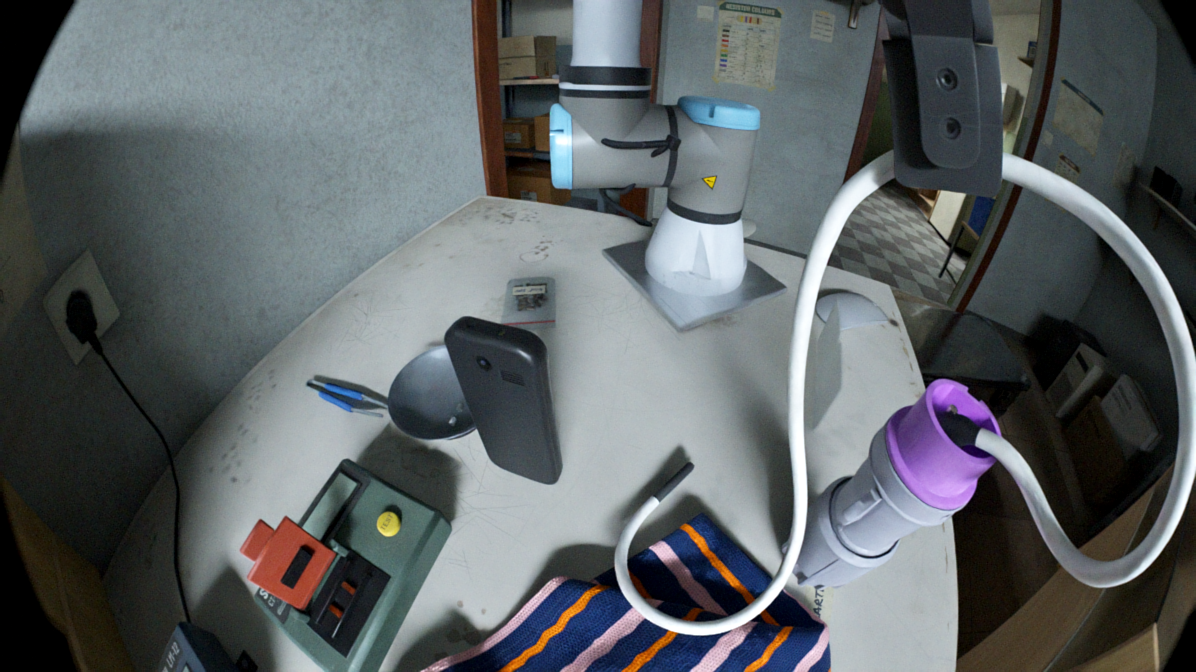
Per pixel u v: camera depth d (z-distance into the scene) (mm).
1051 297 1368
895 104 70
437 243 532
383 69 392
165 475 192
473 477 265
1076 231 1069
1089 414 892
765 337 399
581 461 282
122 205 124
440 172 586
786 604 193
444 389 312
